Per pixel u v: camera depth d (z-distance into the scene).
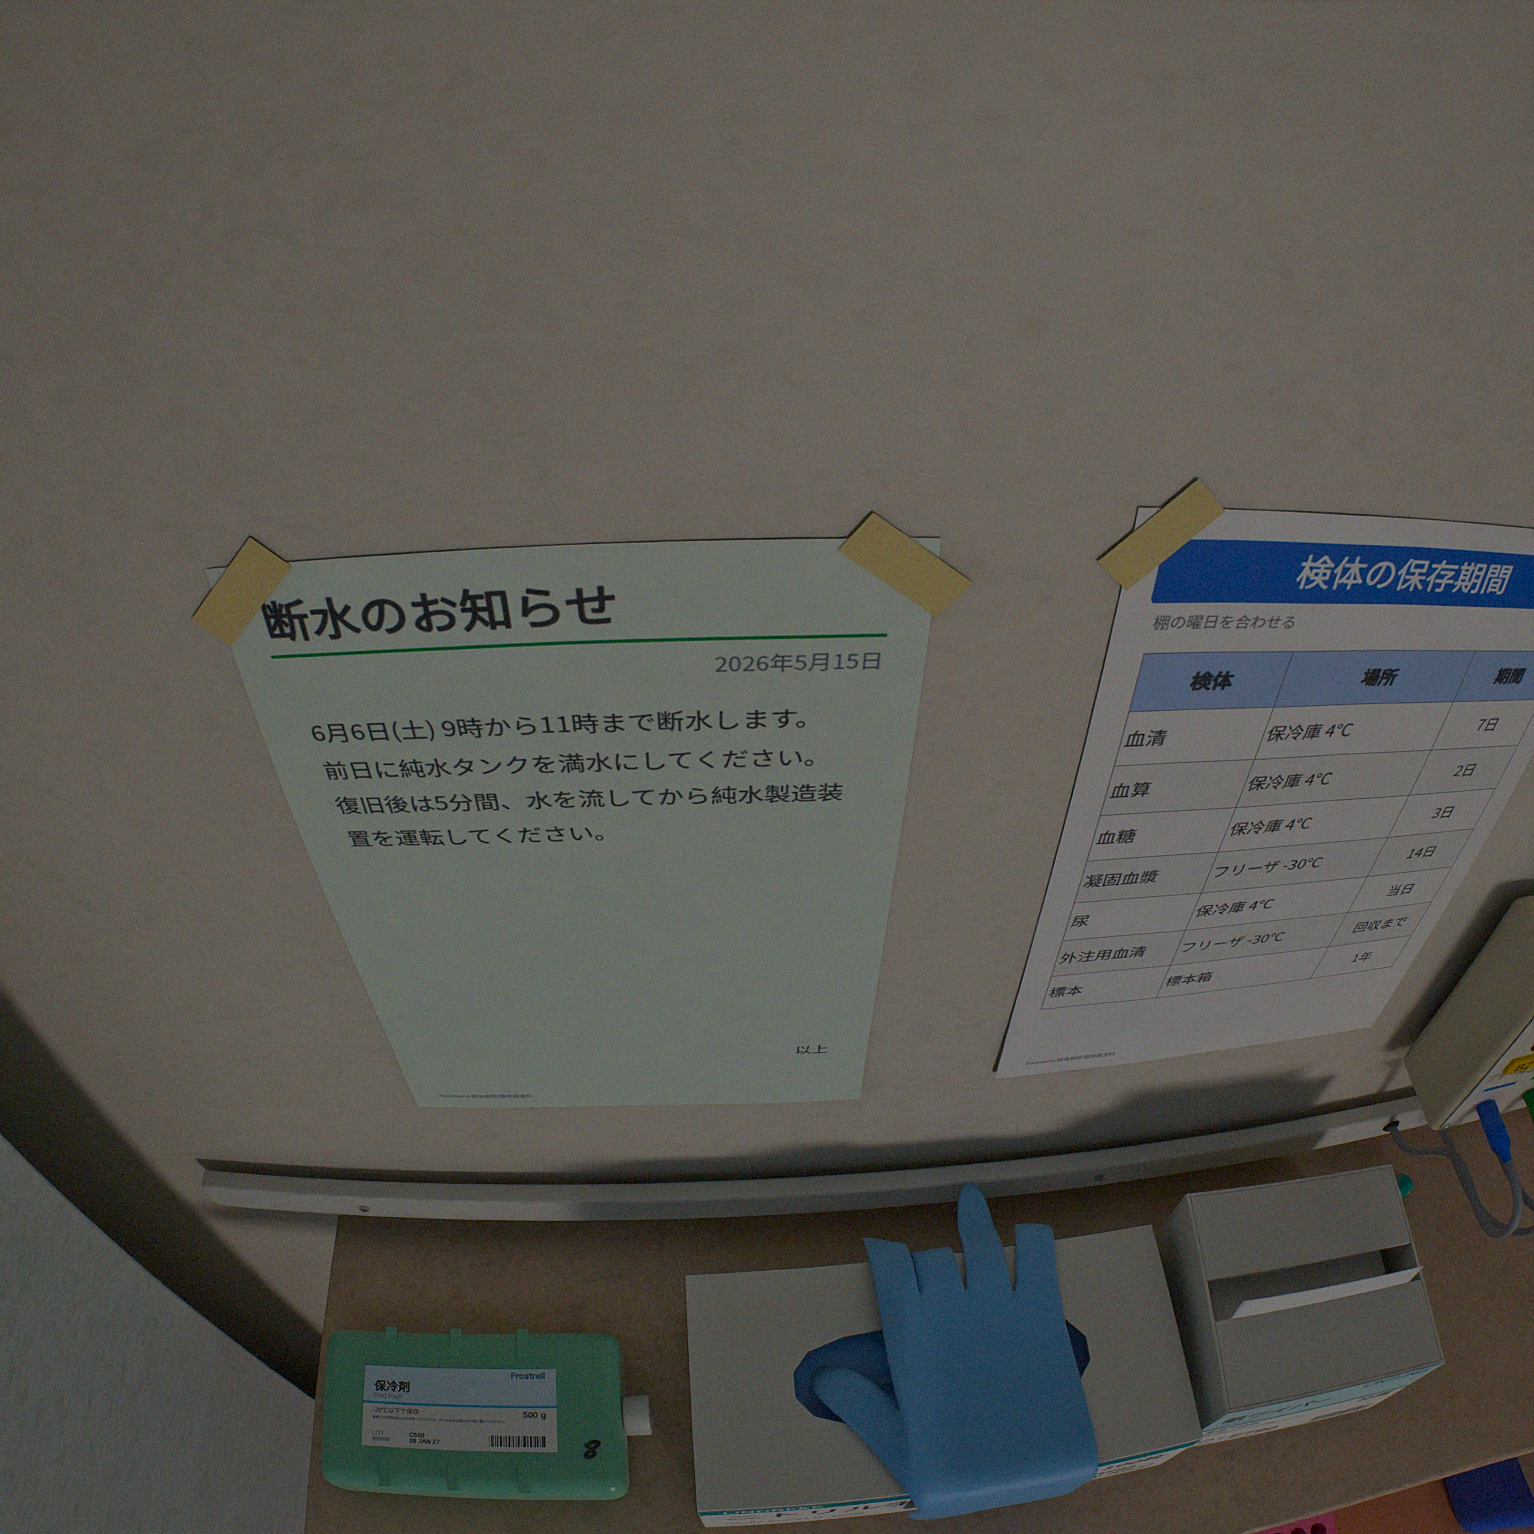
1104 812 0.371
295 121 0.202
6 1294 0.329
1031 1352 0.448
